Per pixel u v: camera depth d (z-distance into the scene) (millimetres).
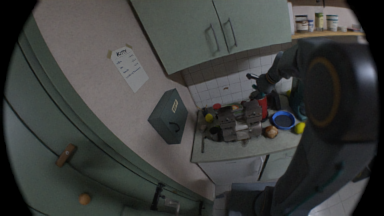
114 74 344
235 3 365
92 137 238
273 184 389
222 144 784
